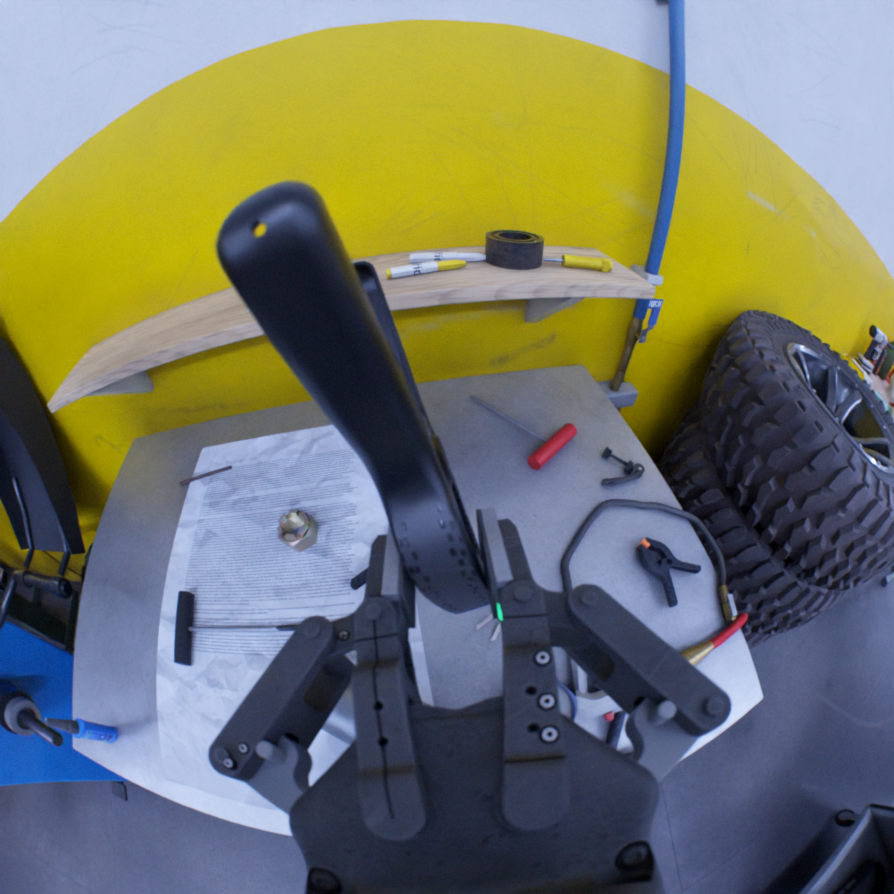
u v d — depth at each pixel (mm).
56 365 331
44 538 404
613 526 376
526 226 418
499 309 515
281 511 399
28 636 276
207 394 507
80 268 251
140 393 458
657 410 788
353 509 402
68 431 440
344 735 193
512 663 67
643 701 61
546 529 379
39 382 326
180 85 138
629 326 538
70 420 425
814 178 271
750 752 530
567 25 171
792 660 744
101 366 285
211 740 195
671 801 511
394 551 110
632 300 535
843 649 627
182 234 308
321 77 213
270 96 213
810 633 790
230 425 512
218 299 361
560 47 205
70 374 295
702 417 571
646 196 388
